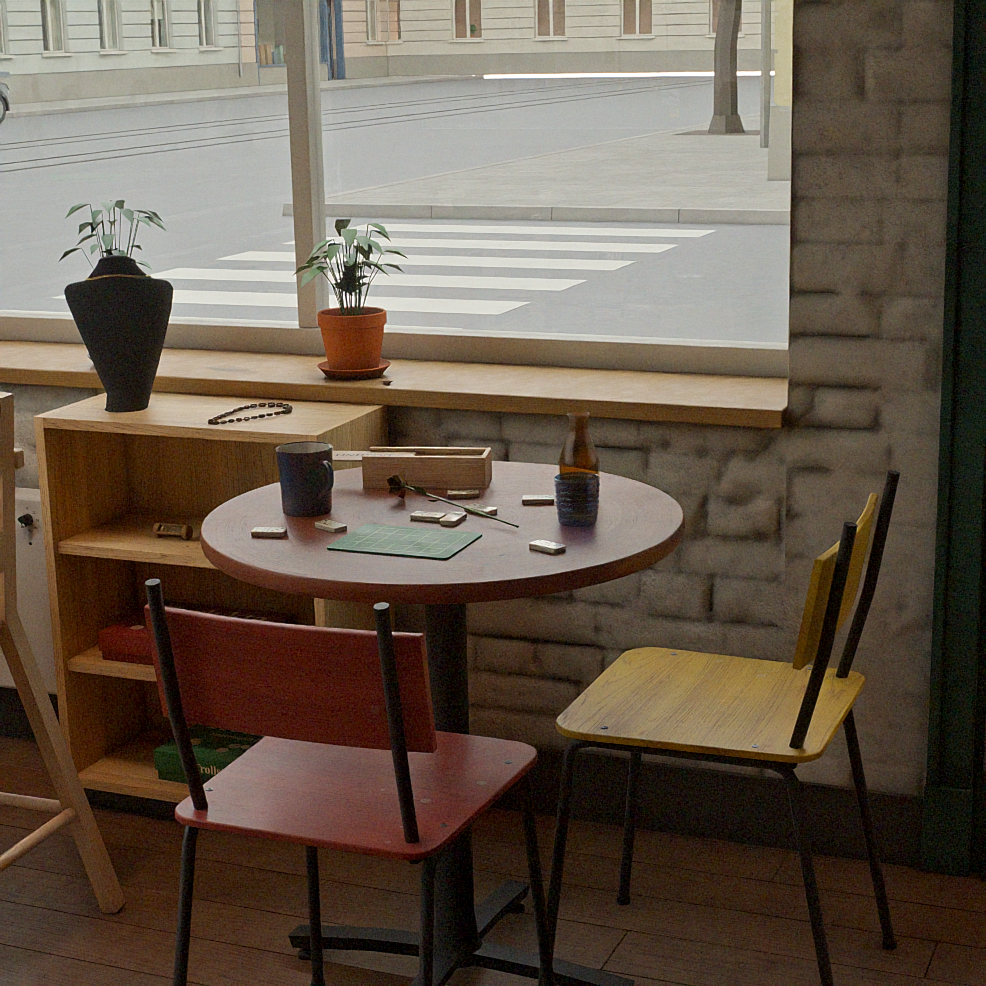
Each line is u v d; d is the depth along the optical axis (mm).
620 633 3347
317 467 2677
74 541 3432
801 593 3202
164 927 3069
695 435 3202
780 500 3183
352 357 3451
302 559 2477
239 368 3610
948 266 2949
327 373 3470
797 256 3064
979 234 2925
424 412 3392
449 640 2705
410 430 3413
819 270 3055
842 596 2481
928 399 3040
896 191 2981
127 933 3051
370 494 2818
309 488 2681
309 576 2398
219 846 3375
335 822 2350
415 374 3502
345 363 3457
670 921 3052
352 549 2508
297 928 2965
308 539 2574
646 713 2700
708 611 3278
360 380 3454
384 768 2520
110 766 3573
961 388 2993
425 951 2292
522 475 2915
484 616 3441
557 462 3317
